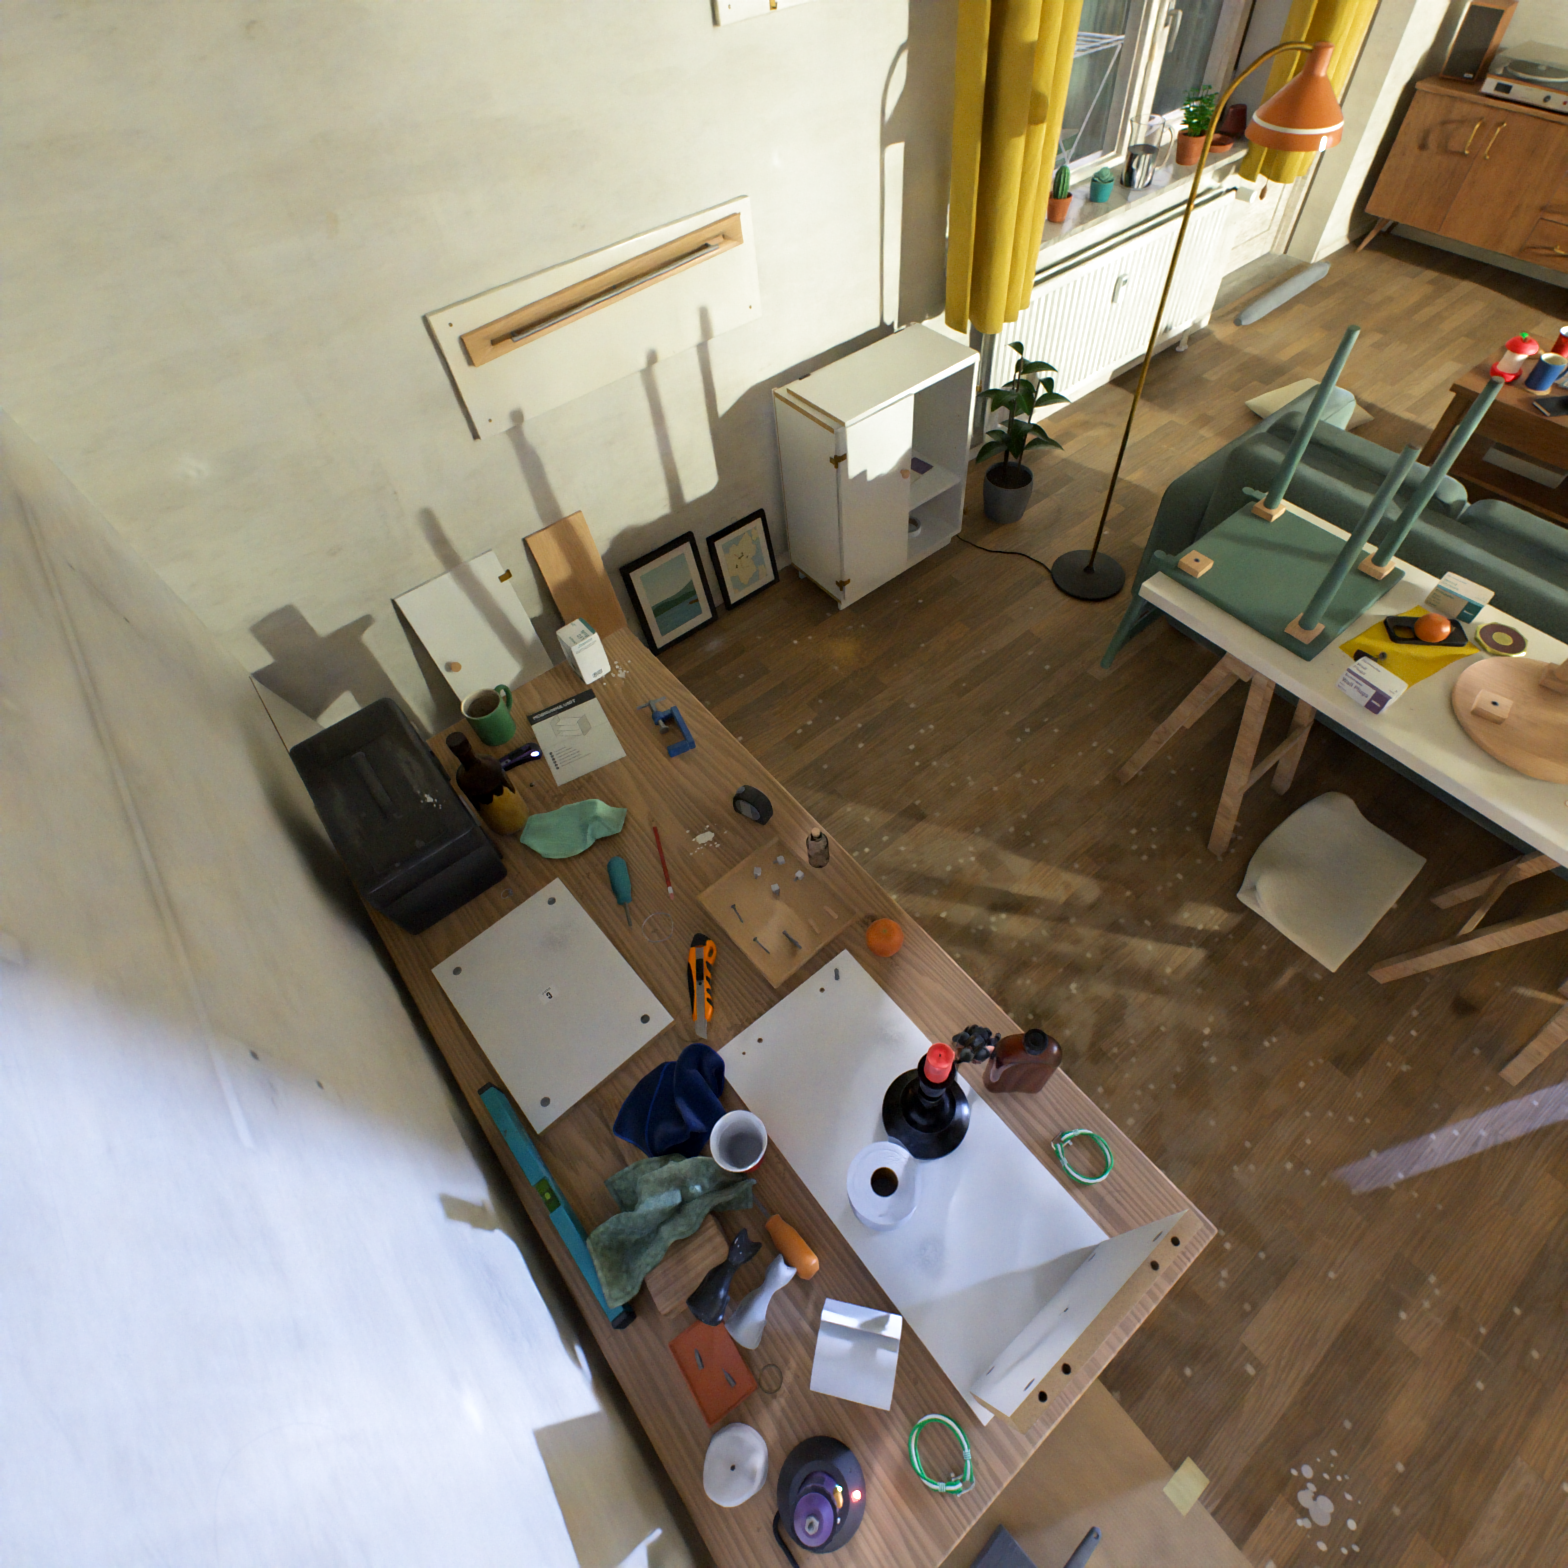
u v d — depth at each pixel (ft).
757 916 4.608
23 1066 1.584
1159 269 10.675
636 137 5.971
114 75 4.173
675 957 4.502
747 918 4.604
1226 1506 4.877
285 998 2.999
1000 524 10.340
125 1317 1.422
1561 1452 4.923
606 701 5.618
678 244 6.546
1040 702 8.621
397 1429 1.929
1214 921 7.093
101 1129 1.670
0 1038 1.575
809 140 6.844
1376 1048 6.392
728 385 7.891
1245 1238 5.690
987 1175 3.732
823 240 7.546
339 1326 1.985
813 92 6.607
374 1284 2.264
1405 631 5.645
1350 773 7.907
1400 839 7.458
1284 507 6.277
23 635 2.910
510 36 5.131
